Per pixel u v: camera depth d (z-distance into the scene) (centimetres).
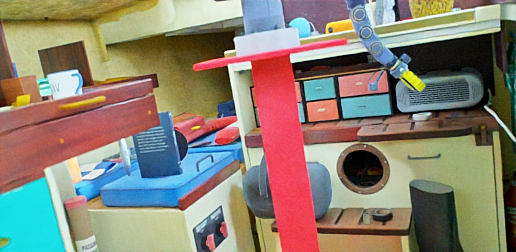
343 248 155.3
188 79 269.9
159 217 132.8
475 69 147.7
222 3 186.5
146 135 141.0
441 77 138.9
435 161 135.5
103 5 192.9
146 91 116.8
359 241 152.2
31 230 82.8
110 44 223.9
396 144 139.0
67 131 92.1
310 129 149.3
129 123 109.8
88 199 154.4
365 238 151.0
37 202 84.4
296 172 109.8
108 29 214.0
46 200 86.3
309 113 159.4
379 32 132.1
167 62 259.5
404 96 145.2
